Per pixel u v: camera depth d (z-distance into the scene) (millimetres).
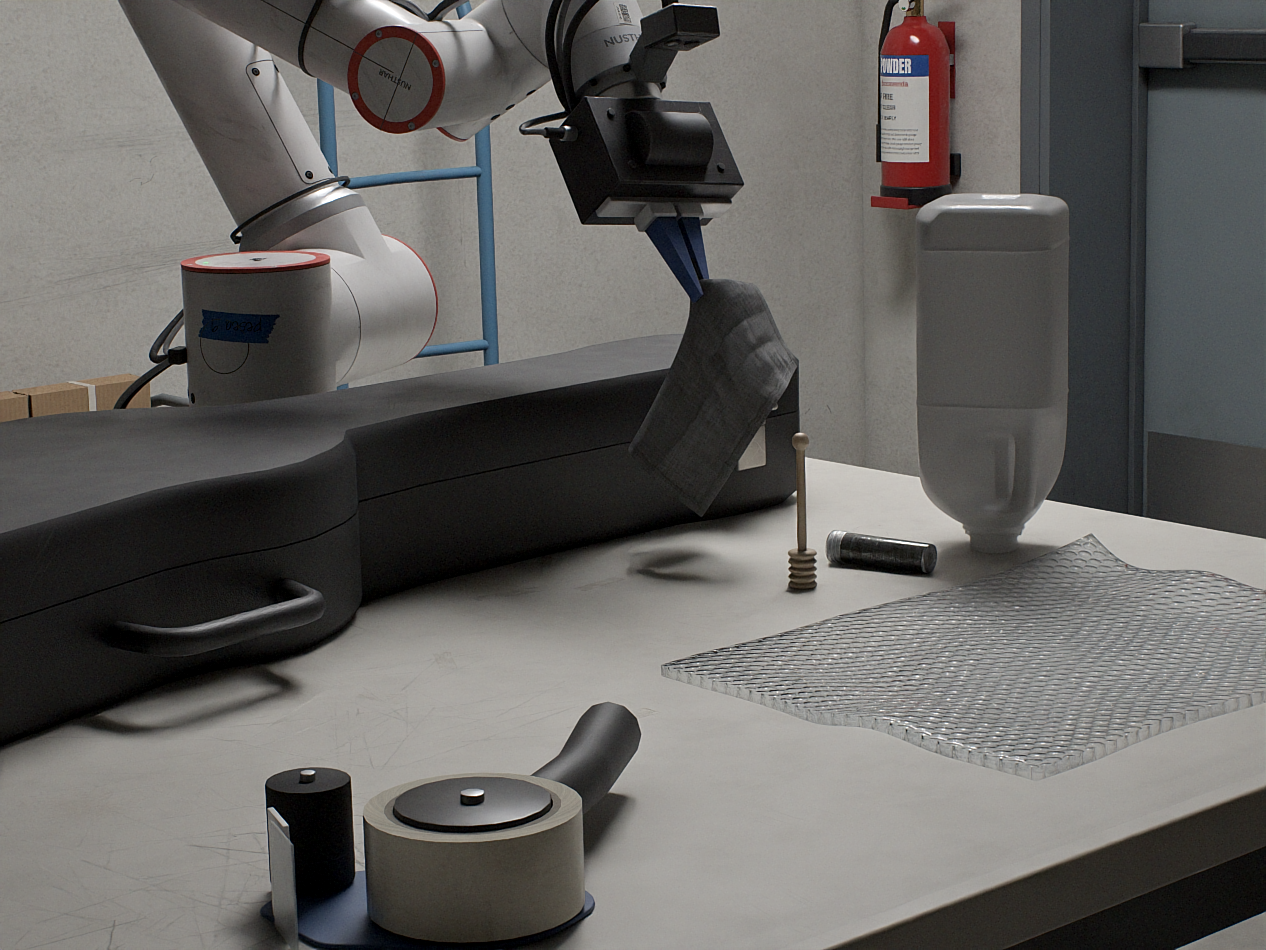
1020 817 1427
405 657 1772
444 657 1770
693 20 1990
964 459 2079
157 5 2239
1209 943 3351
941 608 1861
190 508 1712
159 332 4264
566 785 1366
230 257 2160
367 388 2057
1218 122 4927
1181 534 2062
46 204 4105
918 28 4945
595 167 2000
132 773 1543
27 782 1532
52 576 1616
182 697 1694
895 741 1564
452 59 2019
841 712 1624
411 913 1258
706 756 1545
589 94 2049
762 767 1522
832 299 5251
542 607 1893
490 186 4383
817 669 1718
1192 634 1778
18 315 4098
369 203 4498
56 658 1625
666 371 2110
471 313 4670
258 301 2090
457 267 4637
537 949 1261
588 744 1419
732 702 1650
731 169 2050
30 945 1284
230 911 1321
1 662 1586
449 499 1962
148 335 4252
